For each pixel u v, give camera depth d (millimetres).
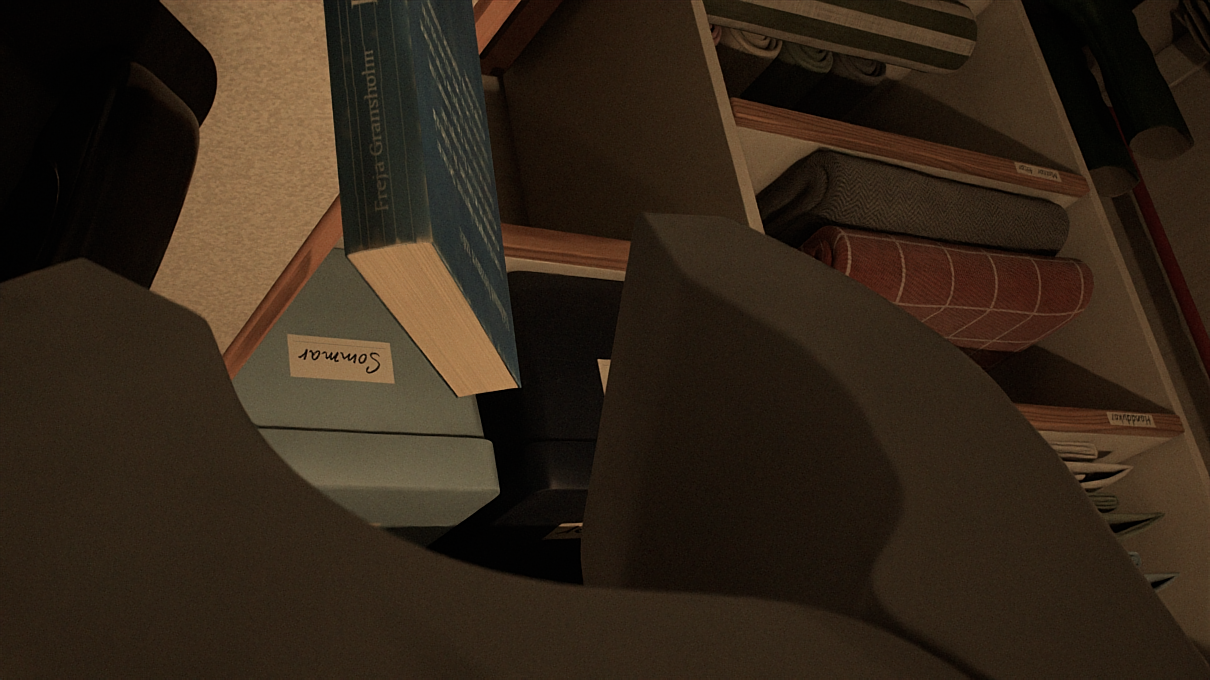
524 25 1628
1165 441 1570
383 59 260
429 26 292
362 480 960
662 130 1441
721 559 147
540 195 1657
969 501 107
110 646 83
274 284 645
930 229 1500
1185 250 2229
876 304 139
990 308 1510
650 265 158
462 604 90
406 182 251
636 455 162
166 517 94
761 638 91
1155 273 2274
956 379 124
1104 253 1665
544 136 1661
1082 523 107
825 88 1852
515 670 86
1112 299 1650
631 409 166
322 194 575
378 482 967
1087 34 1979
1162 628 98
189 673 82
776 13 1625
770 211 1500
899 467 110
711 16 1599
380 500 996
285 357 979
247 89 498
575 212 1582
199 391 109
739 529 142
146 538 91
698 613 92
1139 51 1957
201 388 110
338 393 989
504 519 1102
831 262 1397
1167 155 1971
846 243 1390
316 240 610
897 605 96
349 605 88
